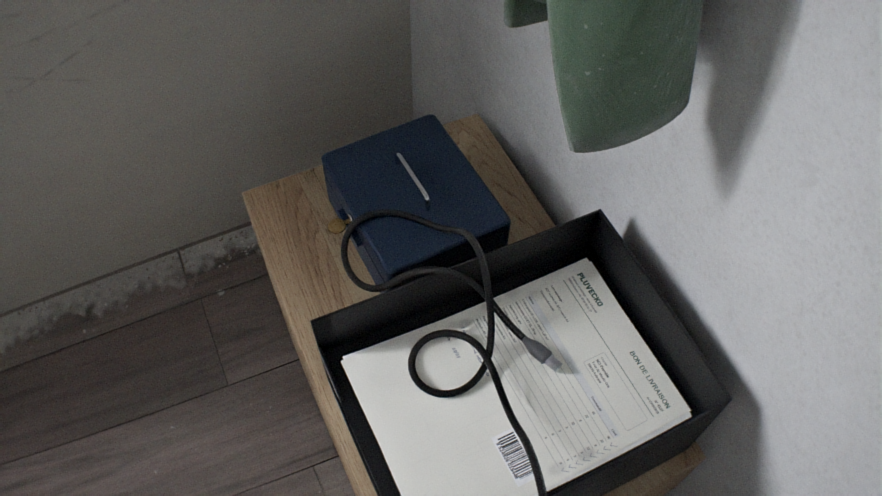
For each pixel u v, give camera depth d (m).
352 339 0.757
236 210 1.452
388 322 0.761
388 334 0.762
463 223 0.836
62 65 1.019
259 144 1.342
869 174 0.444
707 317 0.708
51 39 0.976
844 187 0.472
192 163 1.302
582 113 0.534
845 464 0.547
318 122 1.366
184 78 1.151
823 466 0.580
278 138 1.352
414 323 0.769
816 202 0.507
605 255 0.795
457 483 0.663
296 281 0.893
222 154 1.319
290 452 1.203
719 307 0.681
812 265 0.532
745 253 0.615
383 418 0.703
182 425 1.228
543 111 0.906
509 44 0.928
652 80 0.513
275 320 1.358
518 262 0.783
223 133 1.282
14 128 1.057
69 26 0.976
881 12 0.382
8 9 0.899
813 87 0.470
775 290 0.589
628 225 0.803
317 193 0.975
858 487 0.533
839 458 0.555
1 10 0.894
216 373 1.290
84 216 1.274
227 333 1.340
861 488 0.529
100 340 1.325
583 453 0.679
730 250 0.635
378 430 0.696
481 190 0.864
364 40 1.260
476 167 1.001
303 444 1.213
